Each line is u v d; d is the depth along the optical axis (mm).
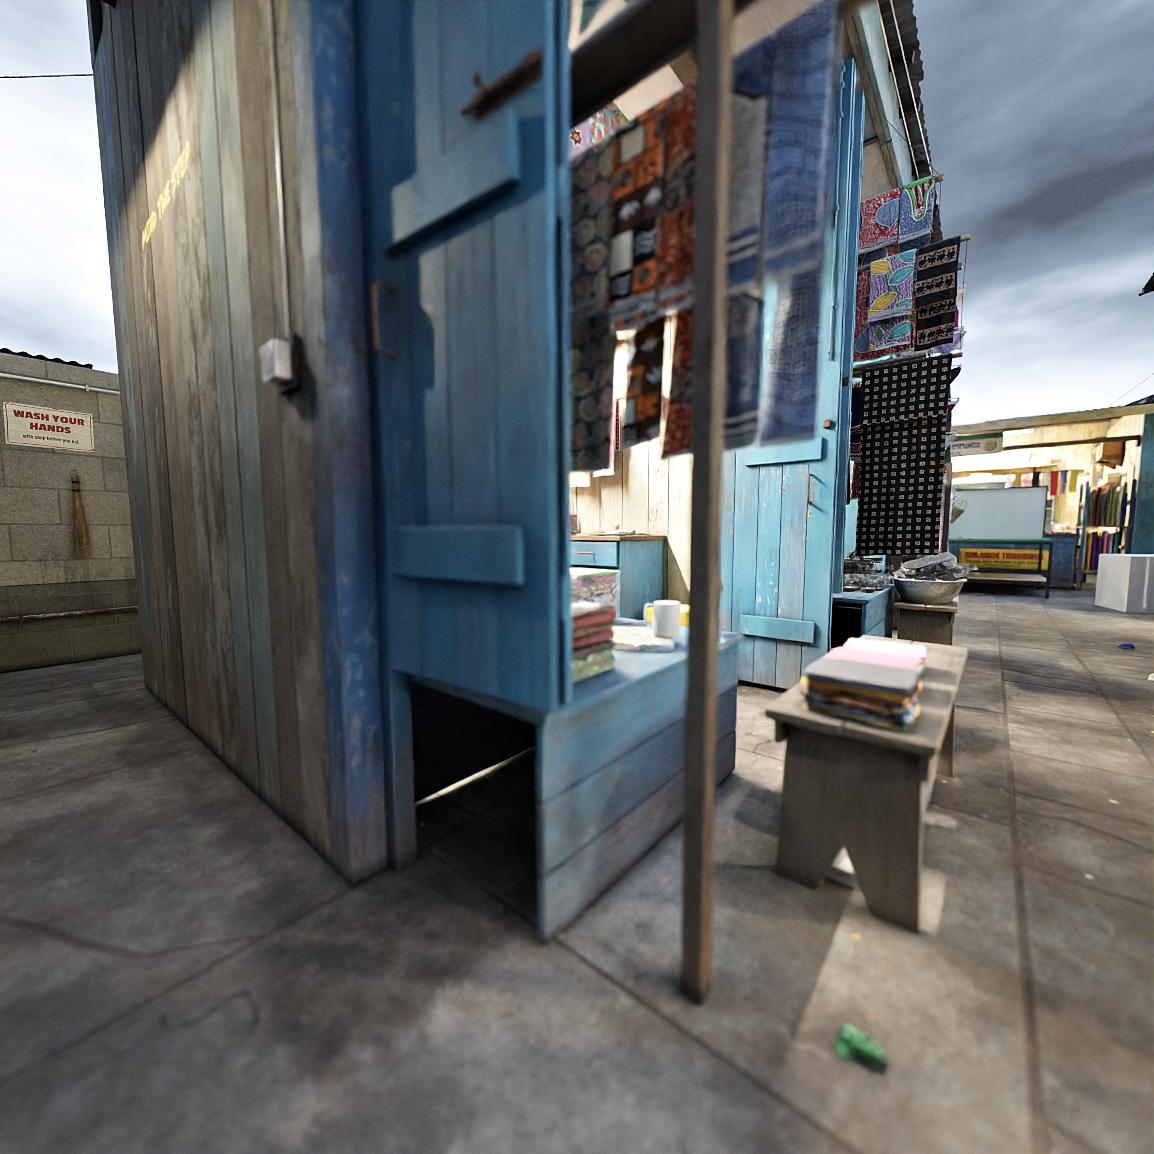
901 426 2600
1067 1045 850
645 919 1129
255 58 1249
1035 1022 892
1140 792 1670
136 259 2215
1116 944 1057
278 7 1148
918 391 2515
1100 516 7231
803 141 827
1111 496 7091
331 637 1202
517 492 927
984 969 998
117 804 1615
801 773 1221
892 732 1044
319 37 1068
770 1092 783
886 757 1098
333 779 1254
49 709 2486
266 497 1416
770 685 2734
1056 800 1622
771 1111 755
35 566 3216
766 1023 889
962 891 1214
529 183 857
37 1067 819
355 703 1213
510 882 1249
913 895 1083
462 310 976
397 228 1039
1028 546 7616
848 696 1105
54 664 3307
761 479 2686
